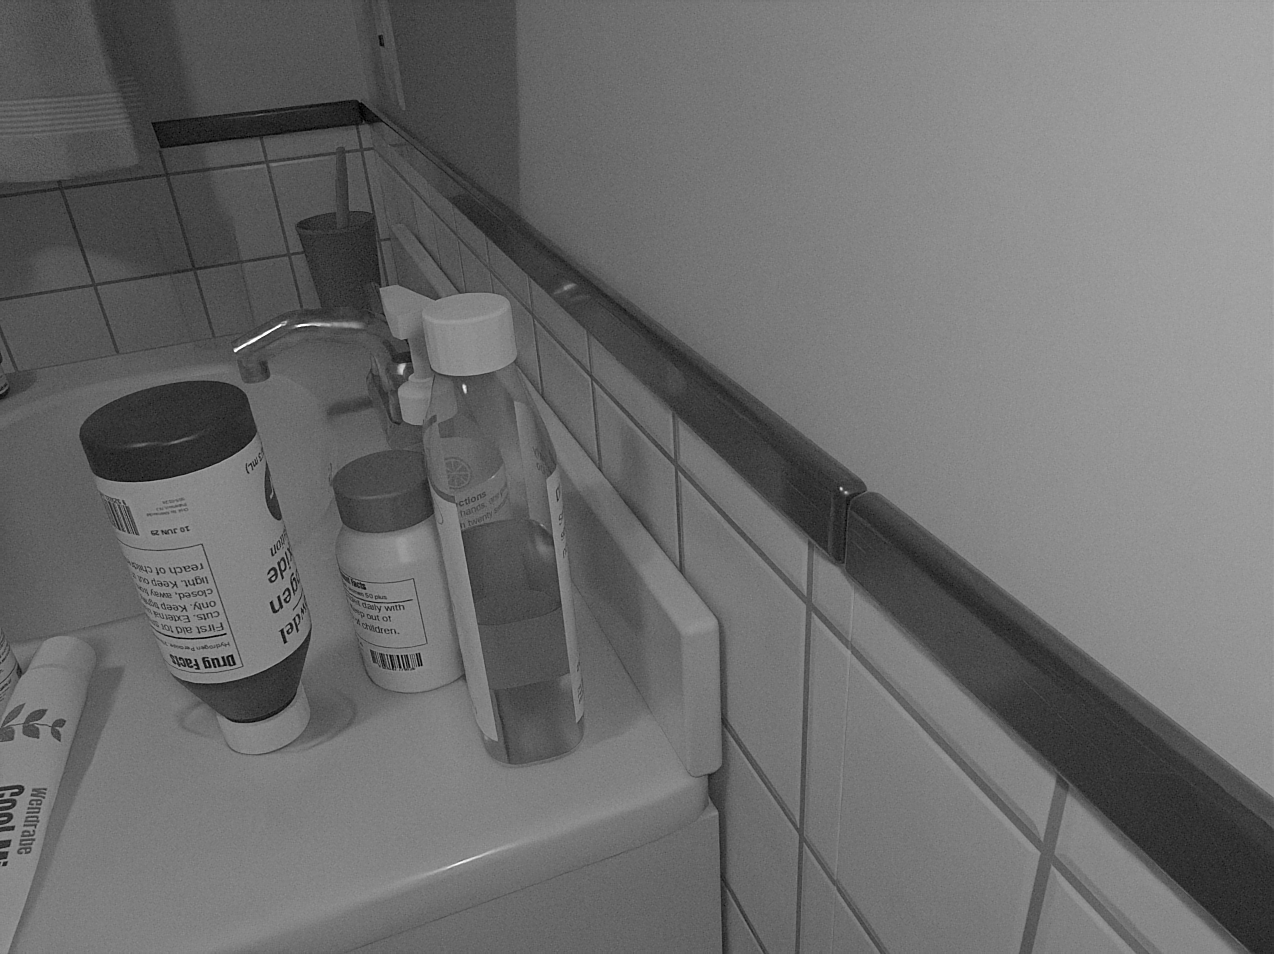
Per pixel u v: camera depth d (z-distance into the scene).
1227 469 0.161
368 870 0.392
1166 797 0.175
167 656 0.416
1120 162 0.167
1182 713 0.183
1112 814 0.190
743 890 0.449
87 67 0.934
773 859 0.400
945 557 0.232
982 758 0.239
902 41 0.214
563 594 0.400
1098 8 0.164
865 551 0.257
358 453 0.729
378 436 0.753
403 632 0.464
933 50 0.205
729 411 0.321
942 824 0.264
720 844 0.467
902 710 0.271
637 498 0.463
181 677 0.418
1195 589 0.173
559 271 0.478
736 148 0.299
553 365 0.559
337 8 1.071
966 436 0.225
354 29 1.086
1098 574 0.195
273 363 0.909
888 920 0.310
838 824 0.331
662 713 0.438
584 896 0.437
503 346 0.370
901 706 0.271
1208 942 0.182
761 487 0.311
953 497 0.235
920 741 0.265
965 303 0.214
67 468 0.875
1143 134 0.161
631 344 0.400
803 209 0.270
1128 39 0.160
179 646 0.407
